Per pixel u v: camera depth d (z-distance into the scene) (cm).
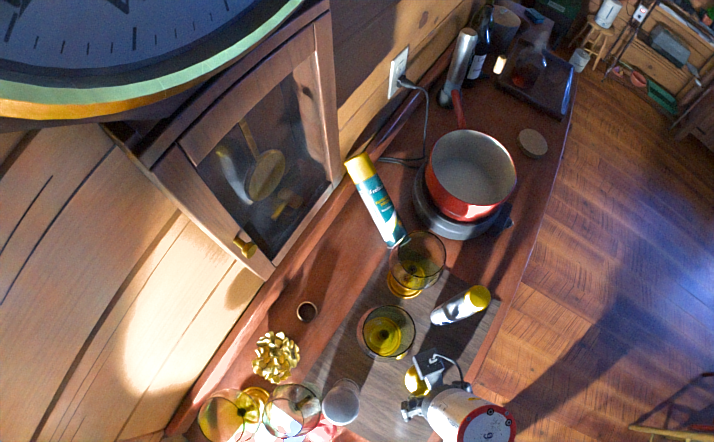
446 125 91.0
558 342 146.5
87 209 20.0
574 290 158.8
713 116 174.4
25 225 14.8
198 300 42.9
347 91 53.1
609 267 164.8
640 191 190.3
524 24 120.8
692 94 203.1
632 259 167.2
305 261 72.8
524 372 140.3
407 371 60.6
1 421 14.5
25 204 14.4
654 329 146.9
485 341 66.0
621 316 151.5
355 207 78.9
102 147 19.1
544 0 218.3
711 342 139.7
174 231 31.8
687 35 178.5
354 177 67.7
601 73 247.7
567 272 163.4
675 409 123.2
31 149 13.5
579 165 196.2
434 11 68.1
